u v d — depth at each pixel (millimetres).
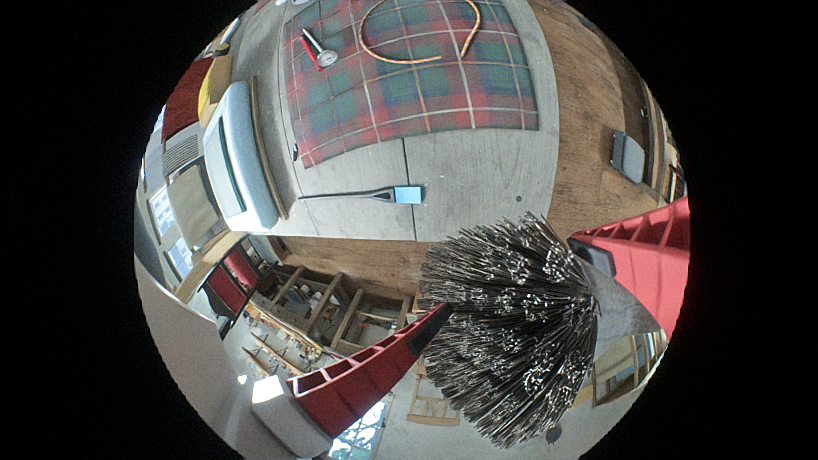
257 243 1672
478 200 208
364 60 123
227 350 1164
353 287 1987
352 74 136
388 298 1945
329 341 1568
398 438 746
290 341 1441
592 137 536
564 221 950
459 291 76
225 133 134
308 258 1883
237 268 1178
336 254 1686
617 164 450
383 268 1636
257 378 1017
